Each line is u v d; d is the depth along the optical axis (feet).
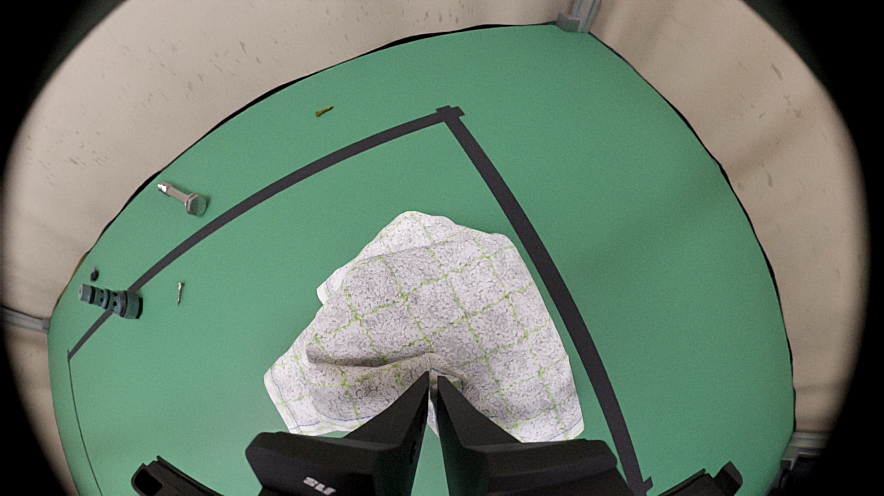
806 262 0.320
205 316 0.554
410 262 0.471
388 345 0.439
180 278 0.591
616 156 0.674
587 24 0.910
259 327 0.545
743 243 0.566
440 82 0.782
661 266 0.560
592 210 0.616
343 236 0.611
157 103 0.525
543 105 0.741
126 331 0.530
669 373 0.468
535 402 0.444
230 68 0.647
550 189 0.637
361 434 0.197
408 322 0.445
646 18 0.629
